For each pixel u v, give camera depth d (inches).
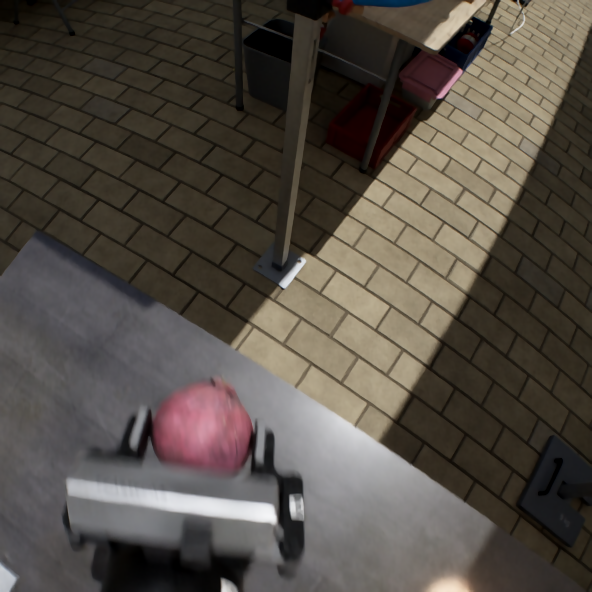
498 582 22.77
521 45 67.92
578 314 58.87
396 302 58.98
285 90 58.54
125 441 12.88
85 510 8.32
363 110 62.95
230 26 67.04
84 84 65.39
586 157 63.39
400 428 56.71
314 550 23.15
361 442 23.87
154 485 8.41
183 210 60.97
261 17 67.64
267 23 54.22
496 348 58.28
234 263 59.76
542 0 72.04
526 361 57.84
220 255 59.93
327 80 64.70
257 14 67.67
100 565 23.08
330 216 60.71
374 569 22.98
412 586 22.83
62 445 23.93
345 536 23.23
